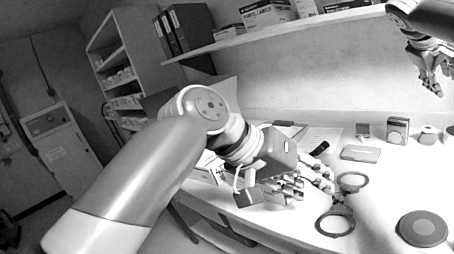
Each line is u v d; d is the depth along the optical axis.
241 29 0.748
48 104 2.391
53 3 1.595
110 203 0.133
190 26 0.854
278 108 0.969
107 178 0.148
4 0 1.074
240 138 0.245
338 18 0.428
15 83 2.042
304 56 0.771
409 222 0.273
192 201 0.700
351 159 0.534
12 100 2.037
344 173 0.489
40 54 2.225
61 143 2.095
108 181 0.146
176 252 1.291
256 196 0.225
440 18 0.147
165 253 1.296
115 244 0.118
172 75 1.291
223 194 0.575
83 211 0.124
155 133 0.183
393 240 0.263
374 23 0.523
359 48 0.605
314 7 0.511
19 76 2.069
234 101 0.986
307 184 0.511
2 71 1.887
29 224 1.907
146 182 0.154
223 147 0.253
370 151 0.519
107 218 0.125
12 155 2.056
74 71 2.598
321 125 0.817
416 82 0.517
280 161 0.248
